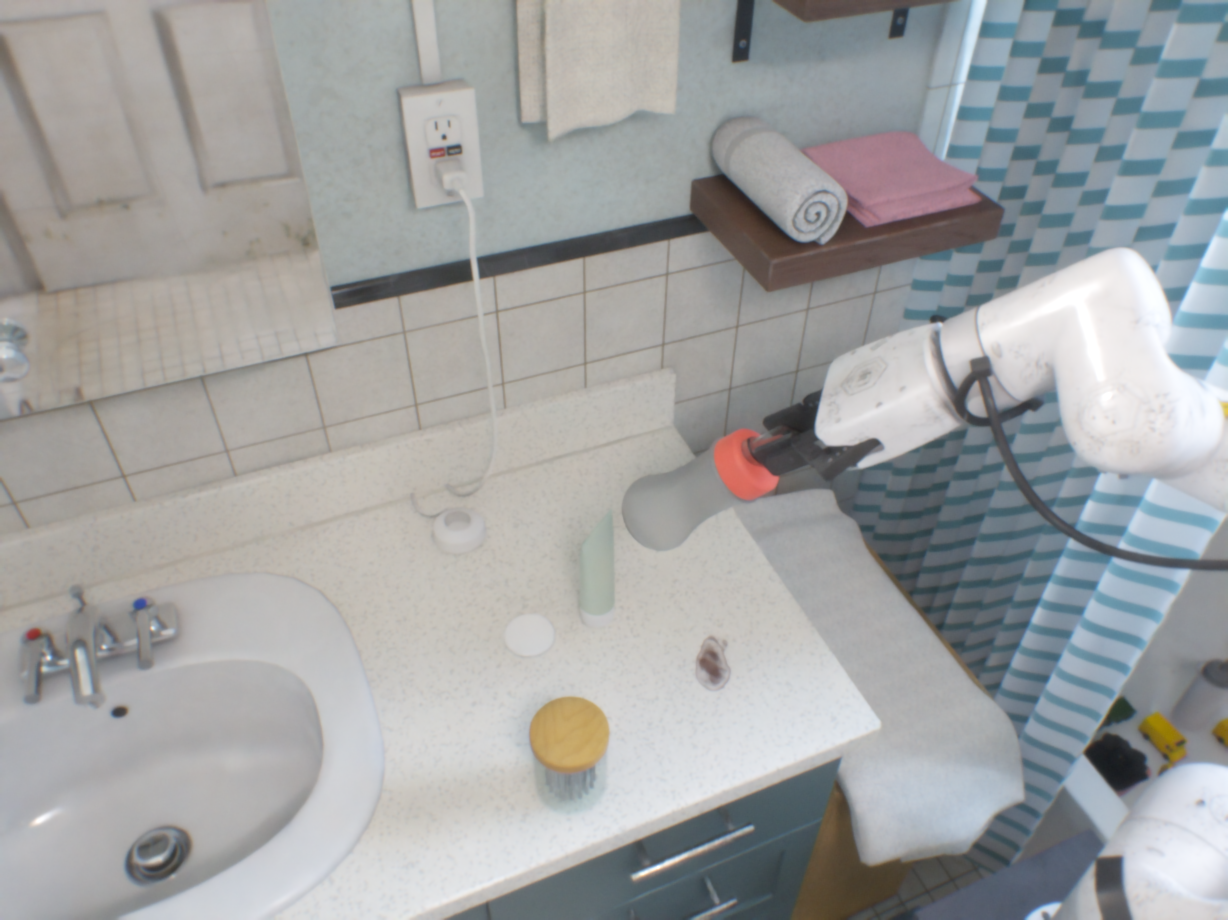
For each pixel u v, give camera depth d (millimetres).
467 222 1070
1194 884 665
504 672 1072
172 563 1169
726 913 1303
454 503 1255
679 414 1390
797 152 1049
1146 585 1127
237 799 1103
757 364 1388
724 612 1138
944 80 1197
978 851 1565
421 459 1225
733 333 1330
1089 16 985
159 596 1119
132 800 1096
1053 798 1361
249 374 1073
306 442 1162
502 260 1103
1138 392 601
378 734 1001
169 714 1092
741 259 1083
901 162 1146
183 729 1110
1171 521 1063
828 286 1346
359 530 1218
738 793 997
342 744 989
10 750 1022
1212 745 1832
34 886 1025
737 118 1104
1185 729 1846
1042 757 1368
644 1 930
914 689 1335
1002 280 1194
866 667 1360
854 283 1362
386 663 1077
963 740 1274
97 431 1044
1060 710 1299
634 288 1212
